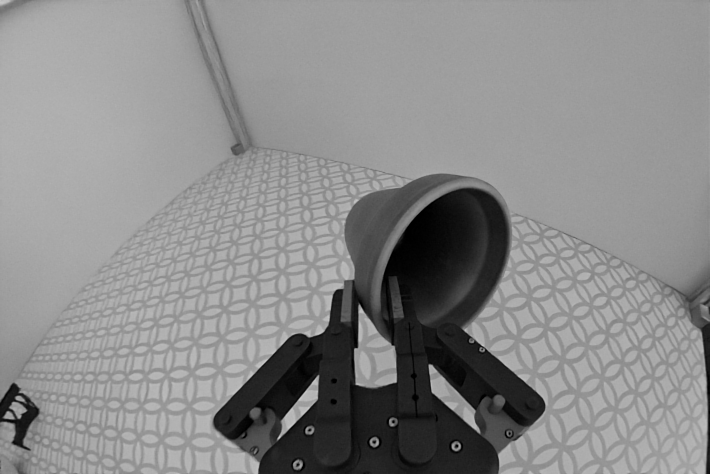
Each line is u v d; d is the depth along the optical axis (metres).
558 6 0.146
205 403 0.271
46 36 0.174
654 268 0.251
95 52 0.280
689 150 0.130
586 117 0.219
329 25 0.329
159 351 0.324
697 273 0.184
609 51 0.143
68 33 0.208
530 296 0.298
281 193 0.524
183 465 0.219
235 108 0.618
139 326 0.358
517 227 0.376
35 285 0.337
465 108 0.325
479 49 0.248
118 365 0.313
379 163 0.507
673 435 0.119
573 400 0.204
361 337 0.305
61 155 0.321
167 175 0.567
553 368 0.234
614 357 0.215
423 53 0.296
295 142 0.605
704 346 0.444
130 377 0.299
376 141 0.470
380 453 0.071
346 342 0.114
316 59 0.396
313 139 0.563
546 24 0.172
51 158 0.303
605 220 0.284
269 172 0.593
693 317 0.186
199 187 0.619
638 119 0.167
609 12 0.111
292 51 0.405
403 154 0.457
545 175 0.315
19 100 0.192
